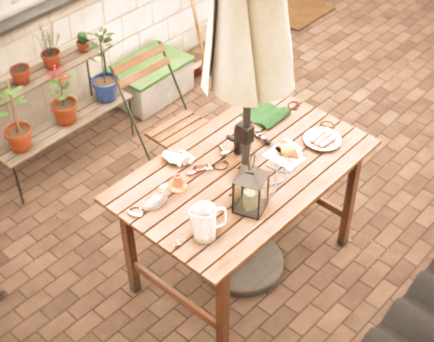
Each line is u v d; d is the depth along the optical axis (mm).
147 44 5142
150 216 3059
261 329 3466
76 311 3556
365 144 3437
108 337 3430
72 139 4680
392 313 1298
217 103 4984
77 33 4554
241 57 2688
